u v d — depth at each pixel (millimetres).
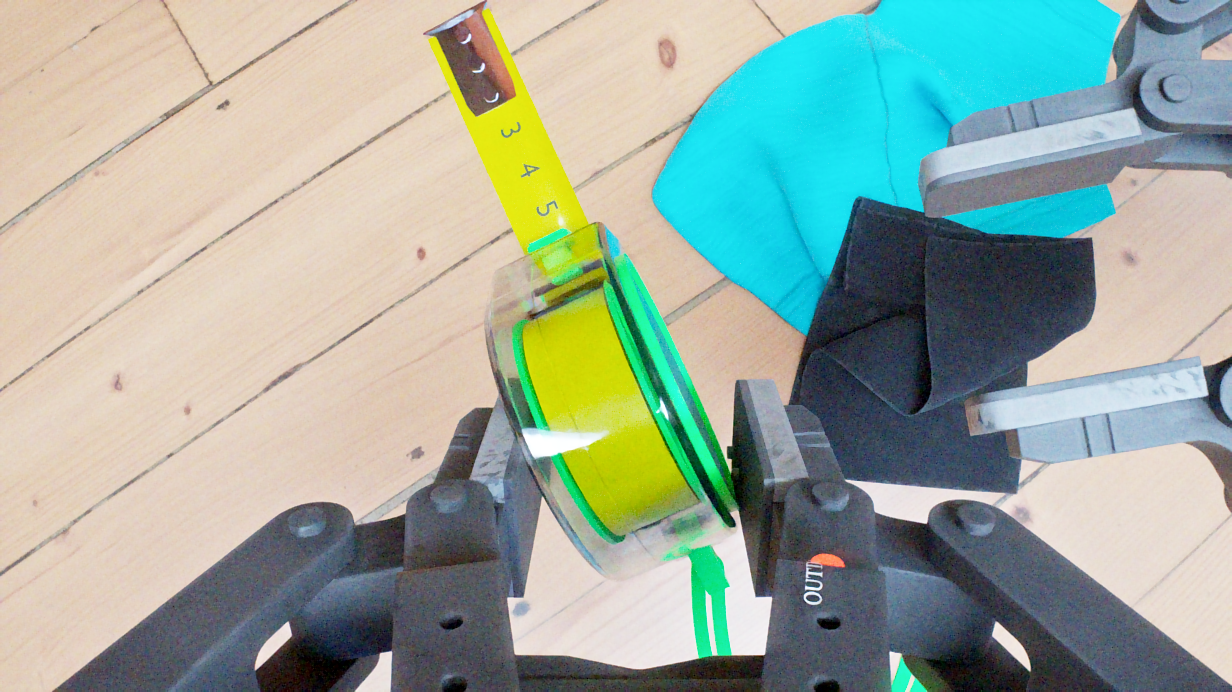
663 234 406
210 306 401
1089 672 79
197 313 401
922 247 382
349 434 387
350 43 431
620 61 426
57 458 386
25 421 390
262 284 403
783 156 379
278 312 400
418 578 88
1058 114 138
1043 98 139
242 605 91
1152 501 375
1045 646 84
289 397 391
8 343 399
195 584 95
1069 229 399
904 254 383
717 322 396
